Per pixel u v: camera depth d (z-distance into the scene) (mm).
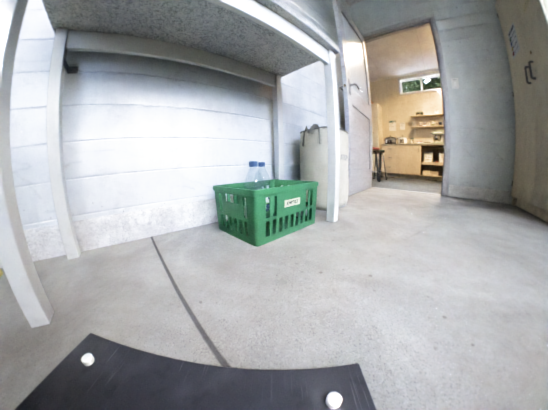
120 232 646
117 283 390
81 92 478
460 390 111
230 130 940
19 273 182
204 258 552
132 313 299
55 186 428
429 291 313
